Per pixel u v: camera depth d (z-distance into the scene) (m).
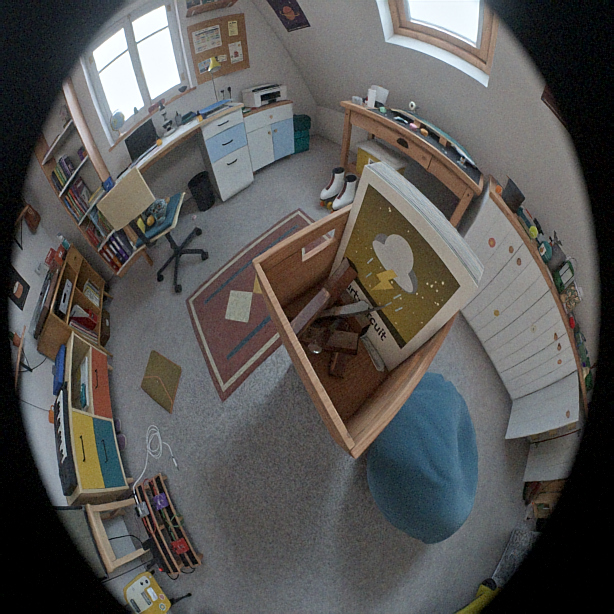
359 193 0.365
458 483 0.261
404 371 0.322
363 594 0.357
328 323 0.511
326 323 0.511
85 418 0.377
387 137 0.935
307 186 1.632
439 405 0.453
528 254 0.389
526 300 0.462
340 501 0.646
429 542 0.247
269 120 1.403
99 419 0.496
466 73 0.329
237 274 1.193
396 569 0.407
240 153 1.339
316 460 0.743
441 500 0.257
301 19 0.714
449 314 0.259
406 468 0.384
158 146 0.849
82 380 0.505
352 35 0.680
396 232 0.318
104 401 0.609
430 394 0.520
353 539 0.543
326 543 0.544
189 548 0.419
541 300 0.351
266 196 1.577
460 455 0.412
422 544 0.449
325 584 0.420
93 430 0.406
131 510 0.440
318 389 0.246
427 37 0.378
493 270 0.653
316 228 0.383
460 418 0.480
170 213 0.893
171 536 0.425
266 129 1.453
